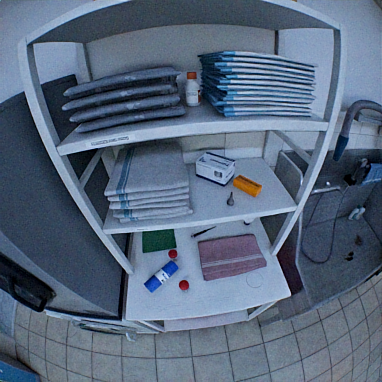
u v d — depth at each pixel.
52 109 0.391
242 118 0.362
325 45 0.458
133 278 0.767
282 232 0.683
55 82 0.386
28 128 0.302
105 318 0.623
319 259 1.034
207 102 0.482
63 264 0.389
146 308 0.656
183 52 0.508
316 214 1.182
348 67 0.506
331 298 0.559
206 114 0.391
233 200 0.587
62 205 0.434
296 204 0.571
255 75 0.309
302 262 1.045
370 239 1.037
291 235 0.754
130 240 1.003
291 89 0.328
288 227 0.645
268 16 0.283
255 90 0.334
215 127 0.357
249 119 0.356
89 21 0.224
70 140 0.355
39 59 0.412
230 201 0.583
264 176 0.698
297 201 0.563
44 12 0.267
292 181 0.717
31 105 0.263
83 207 0.467
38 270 0.303
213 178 0.672
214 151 0.785
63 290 0.389
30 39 0.167
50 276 0.327
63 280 0.370
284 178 0.783
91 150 0.643
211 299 0.676
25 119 0.288
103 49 0.461
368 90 0.566
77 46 0.408
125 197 0.481
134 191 0.477
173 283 0.744
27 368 0.492
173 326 1.156
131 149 0.660
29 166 0.312
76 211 0.503
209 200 0.616
